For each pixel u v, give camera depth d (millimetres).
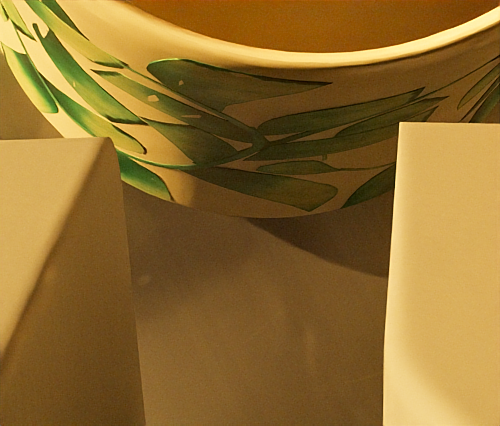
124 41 143
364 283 239
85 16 143
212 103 159
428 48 139
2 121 237
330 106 155
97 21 142
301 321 237
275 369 236
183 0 233
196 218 238
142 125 189
